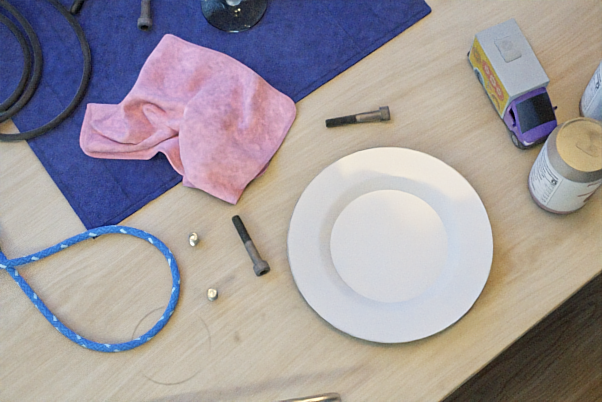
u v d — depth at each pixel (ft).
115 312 3.283
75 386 3.209
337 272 3.285
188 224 3.373
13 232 3.383
